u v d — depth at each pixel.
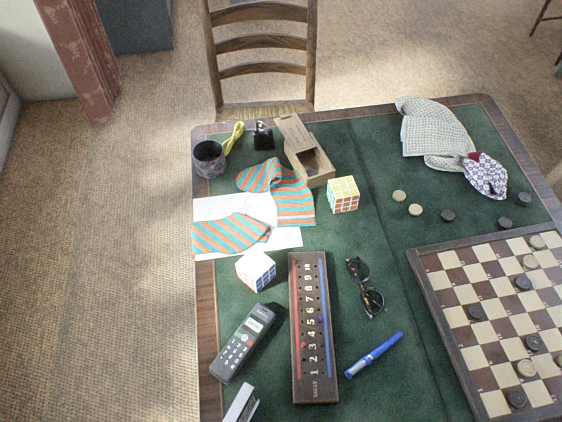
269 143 1.097
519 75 2.397
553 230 0.950
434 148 1.075
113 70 2.287
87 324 1.594
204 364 0.803
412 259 0.906
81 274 1.714
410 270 0.909
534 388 0.761
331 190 0.971
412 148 1.090
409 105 1.144
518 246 0.928
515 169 1.067
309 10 1.389
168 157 2.072
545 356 0.792
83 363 1.512
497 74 2.404
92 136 2.160
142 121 2.219
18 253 1.773
